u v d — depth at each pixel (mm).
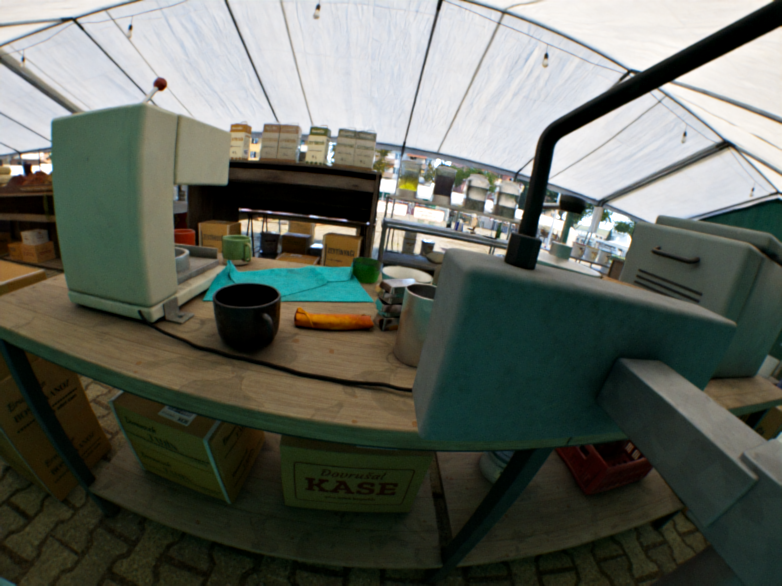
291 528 590
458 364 155
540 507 719
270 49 2223
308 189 2521
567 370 160
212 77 2497
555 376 162
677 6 452
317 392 329
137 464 605
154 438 528
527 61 2035
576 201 365
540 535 620
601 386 168
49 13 948
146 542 516
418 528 649
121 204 301
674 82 1236
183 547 552
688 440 92
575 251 3980
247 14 1747
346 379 354
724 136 1779
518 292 140
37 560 309
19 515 369
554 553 687
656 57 1021
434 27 1846
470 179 2777
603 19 879
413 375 398
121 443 793
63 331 290
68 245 315
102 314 366
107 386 1029
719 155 2054
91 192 289
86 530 454
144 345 327
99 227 310
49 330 279
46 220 1799
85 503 524
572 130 123
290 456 571
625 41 1055
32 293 351
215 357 348
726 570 51
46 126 2709
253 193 2508
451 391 162
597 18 901
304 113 3384
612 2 671
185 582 461
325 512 659
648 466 742
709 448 79
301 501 646
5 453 422
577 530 621
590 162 3262
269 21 1858
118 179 287
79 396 626
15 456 407
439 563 550
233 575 530
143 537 525
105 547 443
